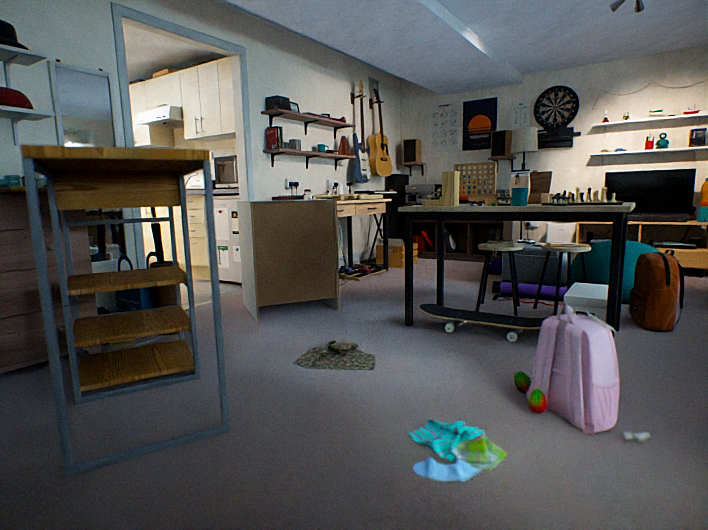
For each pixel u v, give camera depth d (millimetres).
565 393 1604
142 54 4517
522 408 1703
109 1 2758
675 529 1082
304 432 1568
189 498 1236
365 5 2882
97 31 2712
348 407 1745
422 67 4335
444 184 2550
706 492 1211
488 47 4010
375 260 5598
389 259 5022
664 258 2550
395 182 5623
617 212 2073
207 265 4427
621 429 1538
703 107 4217
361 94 4911
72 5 2588
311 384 1964
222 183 4255
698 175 4311
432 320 2905
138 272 2180
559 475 1298
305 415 1689
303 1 2801
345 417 1667
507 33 3711
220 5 3444
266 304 2992
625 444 1447
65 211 2100
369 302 3431
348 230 4957
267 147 3917
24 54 2233
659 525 1096
